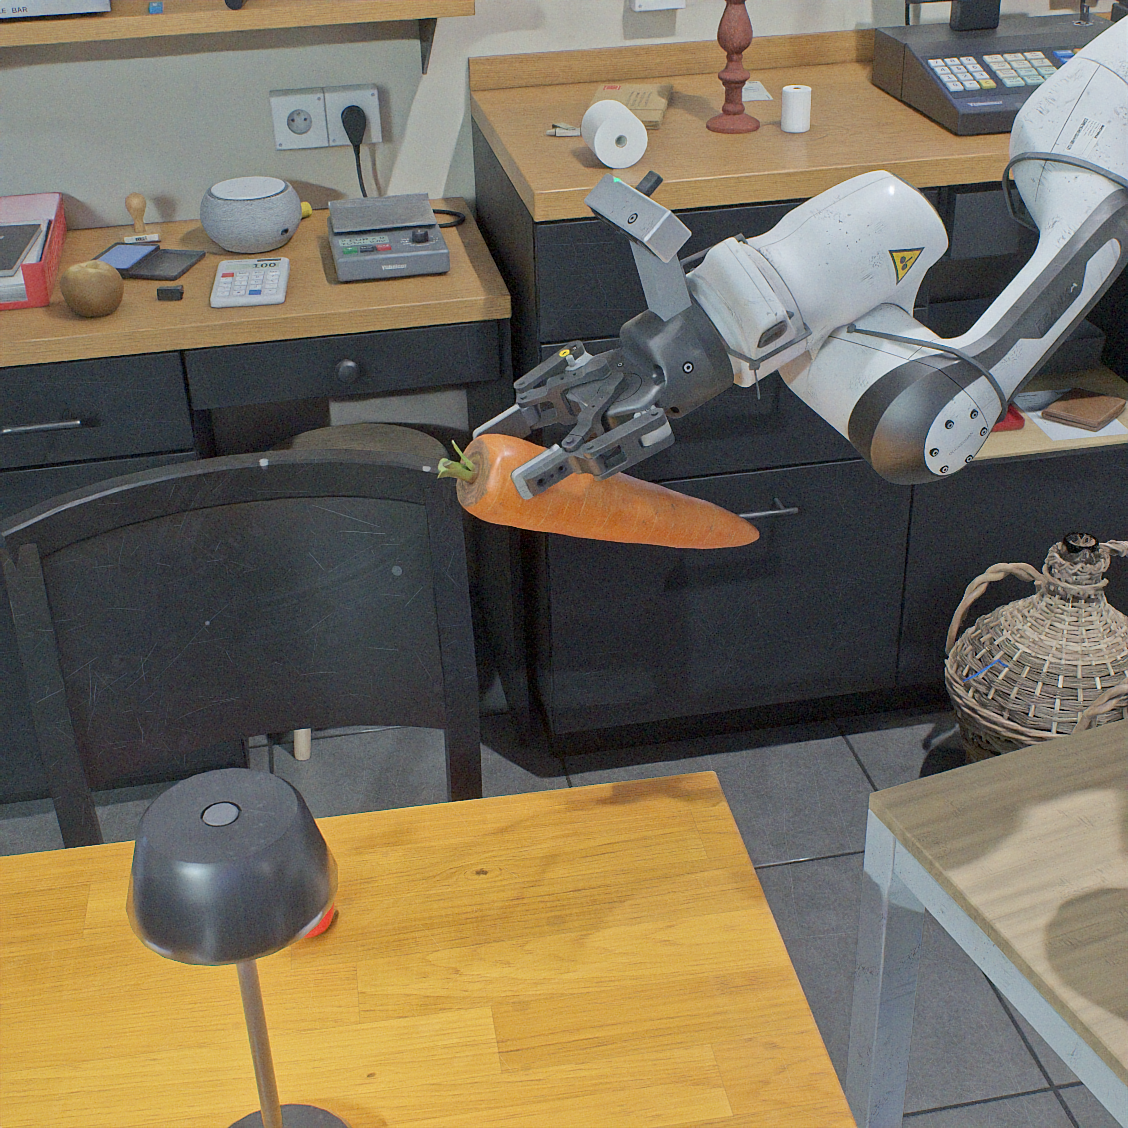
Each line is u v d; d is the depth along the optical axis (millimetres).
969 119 2185
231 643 1661
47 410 2152
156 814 820
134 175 2496
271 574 1647
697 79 2544
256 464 1596
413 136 2550
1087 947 1141
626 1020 1064
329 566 1650
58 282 2296
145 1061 1045
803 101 2222
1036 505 2416
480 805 1268
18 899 1186
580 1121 992
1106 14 2658
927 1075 1979
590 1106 1002
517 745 2604
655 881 1183
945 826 1262
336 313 2165
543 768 2548
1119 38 1137
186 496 1591
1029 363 1108
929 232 1092
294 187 2553
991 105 2194
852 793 2470
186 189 2522
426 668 1681
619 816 1251
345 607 1666
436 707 1696
